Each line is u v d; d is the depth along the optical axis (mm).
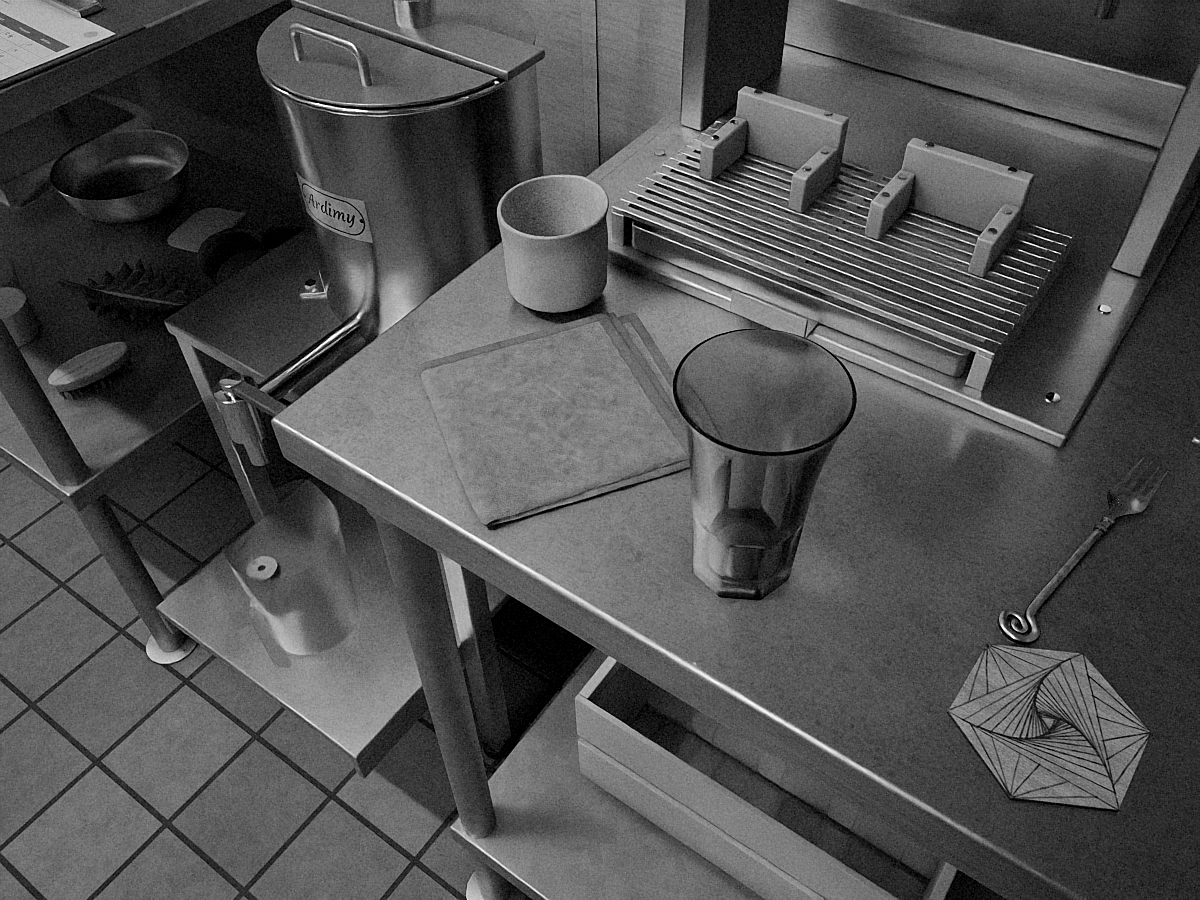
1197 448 648
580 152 1386
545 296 723
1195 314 739
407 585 804
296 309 1201
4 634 1624
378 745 1208
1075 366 685
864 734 515
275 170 1873
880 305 681
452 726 972
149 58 1112
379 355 721
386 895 1336
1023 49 909
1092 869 468
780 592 576
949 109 925
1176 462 640
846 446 653
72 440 1363
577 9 1242
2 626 1634
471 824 1136
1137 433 658
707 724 1251
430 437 664
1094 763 501
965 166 712
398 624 1301
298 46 968
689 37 850
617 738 1073
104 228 1704
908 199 750
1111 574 581
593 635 587
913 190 748
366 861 1366
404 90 935
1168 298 752
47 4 1122
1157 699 527
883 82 986
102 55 1068
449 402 675
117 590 1679
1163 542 597
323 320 1186
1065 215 807
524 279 720
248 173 1816
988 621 561
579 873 1136
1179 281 766
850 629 558
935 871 1084
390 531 755
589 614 574
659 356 709
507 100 982
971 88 958
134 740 1493
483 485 624
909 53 972
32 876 1360
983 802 490
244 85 1764
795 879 1038
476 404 673
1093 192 828
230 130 1881
